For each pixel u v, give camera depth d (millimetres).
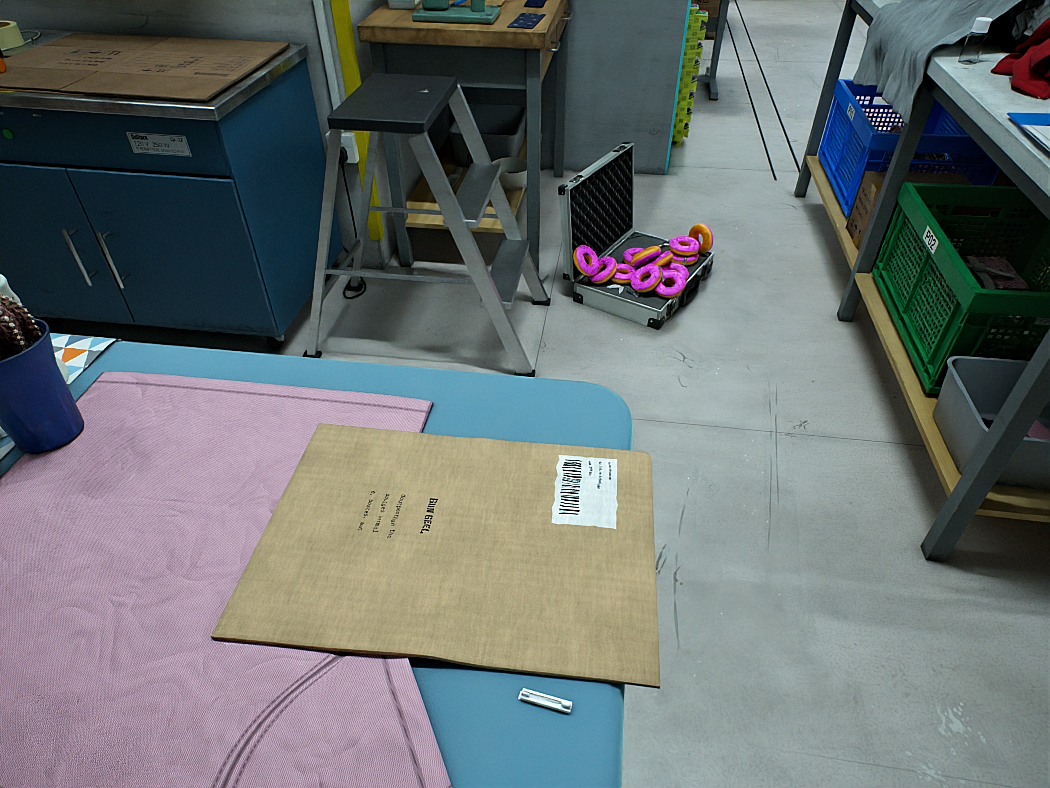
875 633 1424
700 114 3793
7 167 1804
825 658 1382
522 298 2390
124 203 1822
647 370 2083
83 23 2131
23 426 581
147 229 1864
